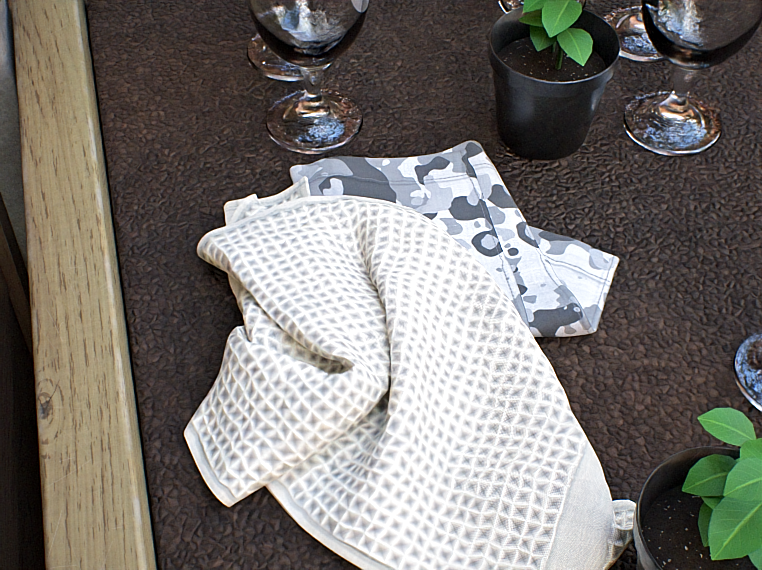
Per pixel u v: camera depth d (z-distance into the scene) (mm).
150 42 865
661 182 767
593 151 787
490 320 658
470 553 582
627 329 685
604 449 629
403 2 899
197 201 754
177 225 740
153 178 768
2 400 765
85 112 735
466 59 853
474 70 844
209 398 638
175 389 655
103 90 828
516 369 635
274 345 644
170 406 647
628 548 590
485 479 600
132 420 605
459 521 593
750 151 788
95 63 851
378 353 632
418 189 755
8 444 756
